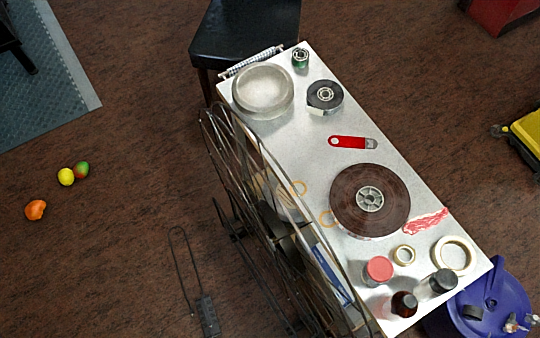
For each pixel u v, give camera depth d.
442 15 2.671
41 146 2.307
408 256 1.144
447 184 2.187
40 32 2.639
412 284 1.113
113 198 2.175
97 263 2.035
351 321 1.404
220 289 1.977
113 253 2.054
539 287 1.965
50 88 2.461
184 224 2.112
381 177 1.204
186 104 2.411
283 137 1.302
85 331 1.906
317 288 1.652
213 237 2.082
